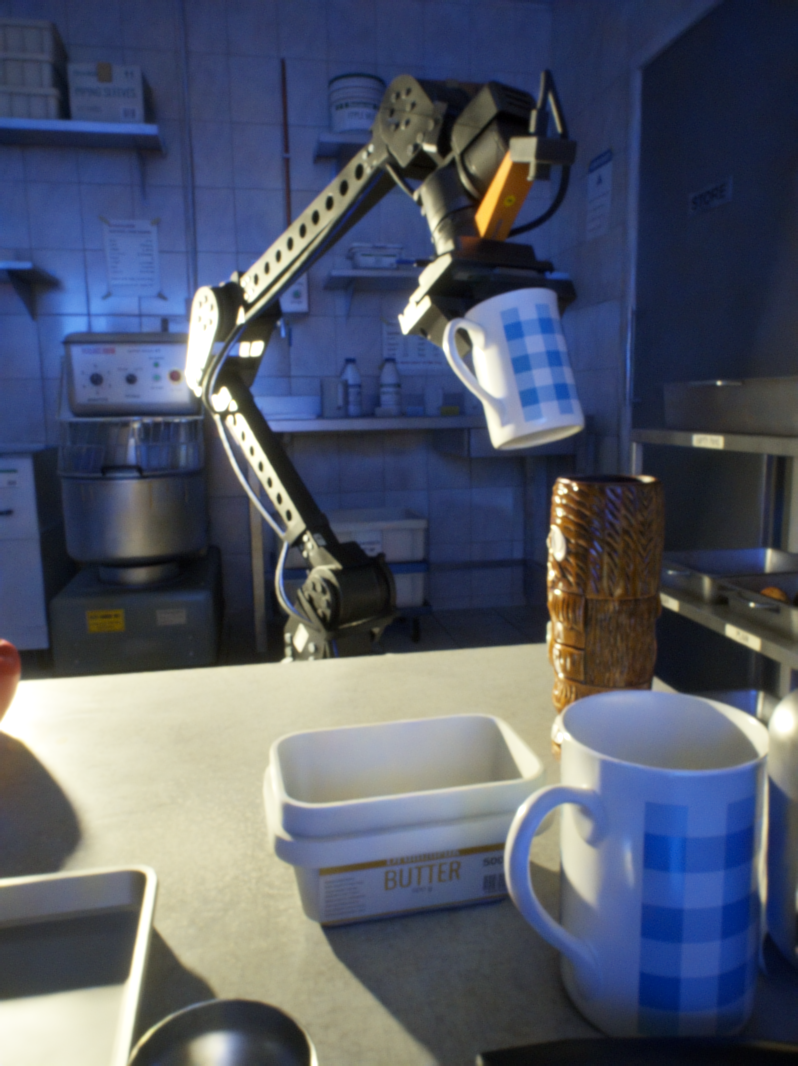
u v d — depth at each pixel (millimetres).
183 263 3301
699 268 2415
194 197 3270
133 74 2921
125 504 2502
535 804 269
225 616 3553
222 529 3493
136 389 2770
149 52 3160
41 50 2838
